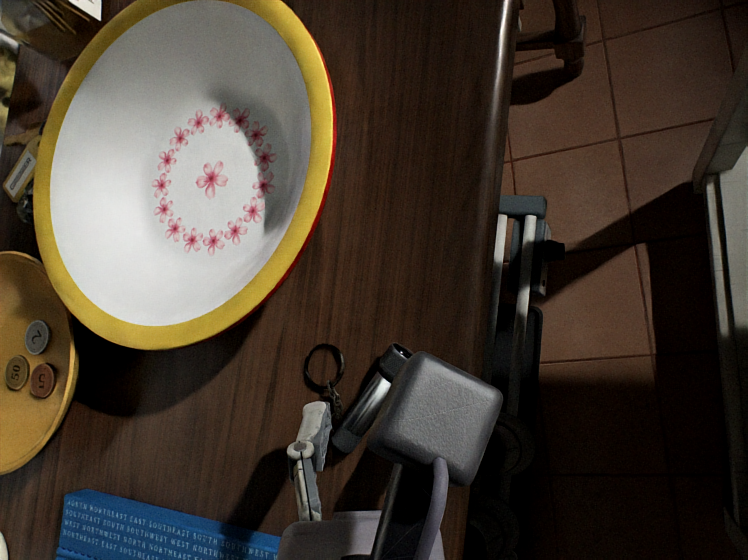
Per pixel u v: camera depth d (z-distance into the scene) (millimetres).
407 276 309
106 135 377
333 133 285
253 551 304
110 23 357
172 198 375
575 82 1102
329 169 283
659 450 968
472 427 126
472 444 125
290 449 246
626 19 1079
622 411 998
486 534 753
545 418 1046
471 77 309
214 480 341
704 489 936
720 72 1005
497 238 906
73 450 389
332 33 348
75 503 357
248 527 328
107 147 378
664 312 992
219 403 347
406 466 135
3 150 459
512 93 1148
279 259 286
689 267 985
